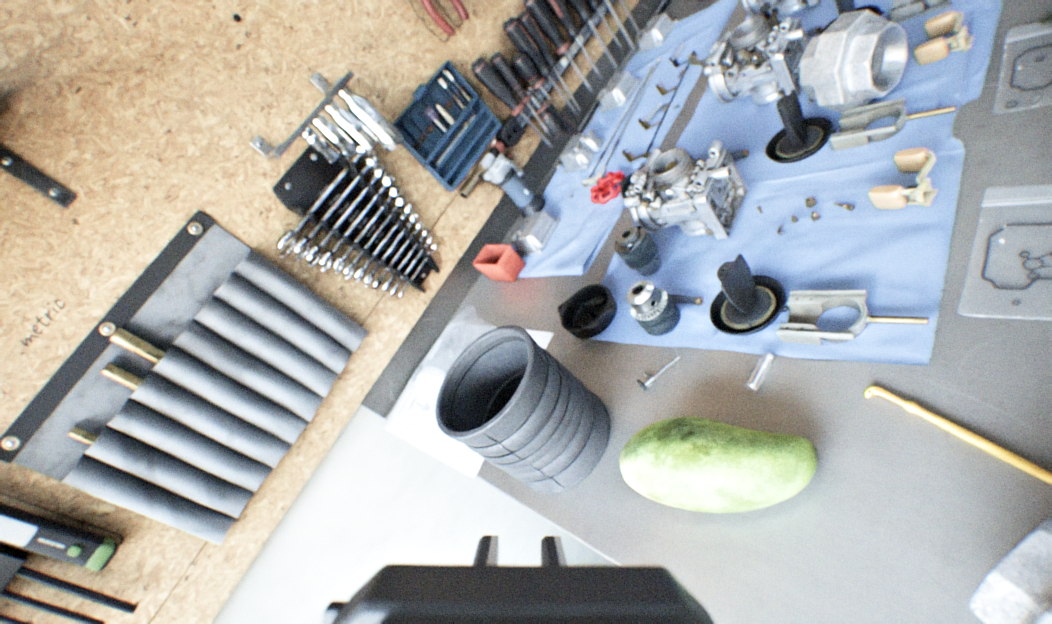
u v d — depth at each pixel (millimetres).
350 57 711
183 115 598
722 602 338
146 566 618
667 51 945
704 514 383
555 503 485
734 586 339
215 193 627
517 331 469
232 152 634
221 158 627
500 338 501
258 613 740
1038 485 264
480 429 417
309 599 786
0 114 495
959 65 468
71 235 545
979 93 435
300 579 775
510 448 435
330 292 727
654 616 130
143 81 570
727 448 350
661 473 367
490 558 186
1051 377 287
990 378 309
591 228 742
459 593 138
